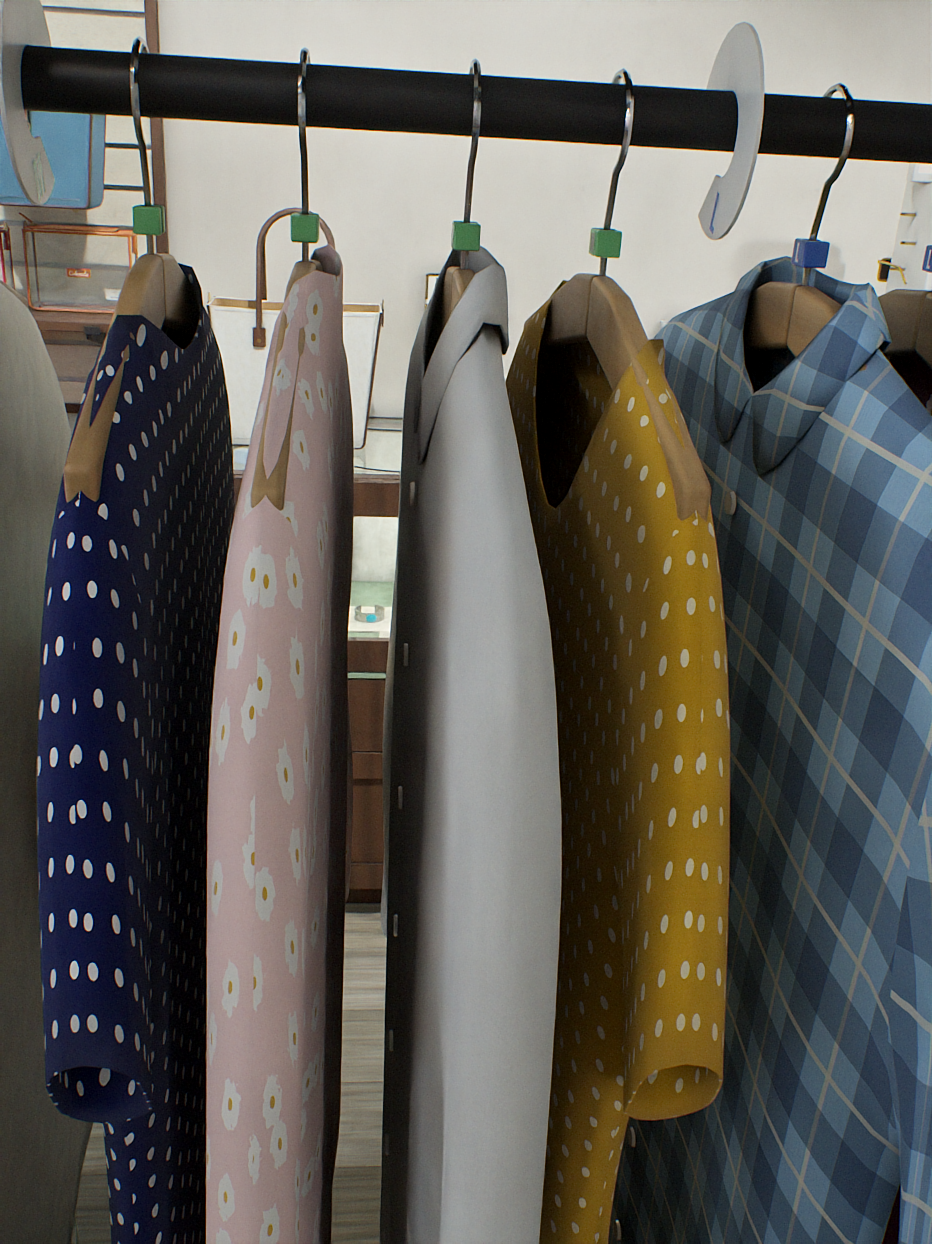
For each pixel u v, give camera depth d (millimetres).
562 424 707
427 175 2316
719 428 620
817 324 529
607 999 481
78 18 2139
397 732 778
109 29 2150
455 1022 372
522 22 2221
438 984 428
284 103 495
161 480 458
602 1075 500
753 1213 559
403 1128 649
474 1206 376
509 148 2309
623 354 486
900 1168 429
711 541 410
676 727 403
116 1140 499
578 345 653
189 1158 577
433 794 437
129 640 395
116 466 401
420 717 557
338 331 524
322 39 2203
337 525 574
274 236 2338
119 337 442
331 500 482
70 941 391
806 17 2260
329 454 480
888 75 2316
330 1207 706
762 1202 548
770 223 2411
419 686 562
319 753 449
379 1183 1825
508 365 2483
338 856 668
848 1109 472
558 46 2243
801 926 506
